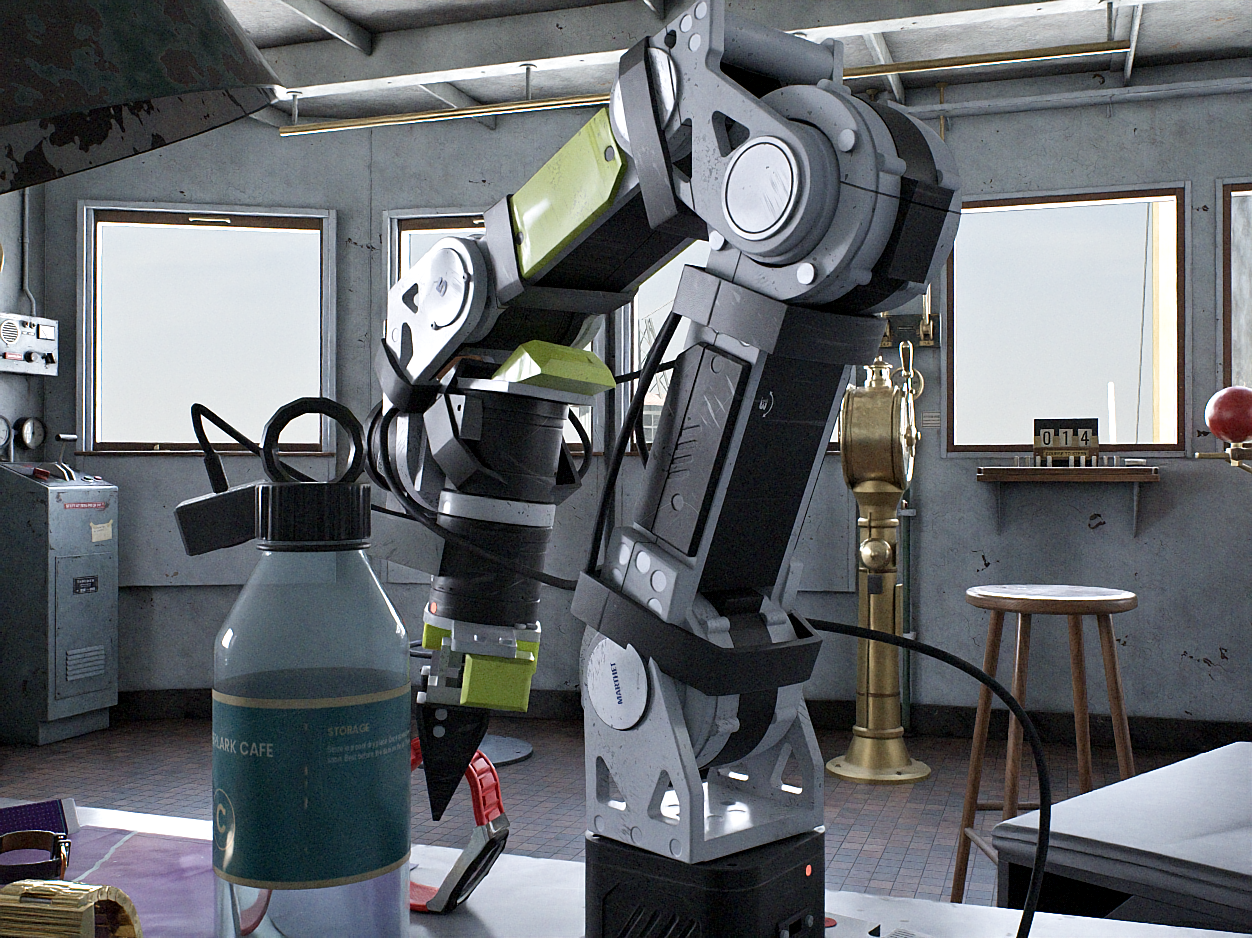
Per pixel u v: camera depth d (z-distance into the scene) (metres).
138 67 0.183
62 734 4.413
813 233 0.430
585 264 0.554
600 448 4.740
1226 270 4.234
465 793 3.702
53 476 4.458
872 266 0.436
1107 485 4.360
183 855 0.690
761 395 0.464
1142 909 1.283
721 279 0.461
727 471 0.468
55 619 4.328
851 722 4.612
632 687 0.485
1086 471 4.149
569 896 0.627
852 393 3.932
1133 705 4.329
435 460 0.595
